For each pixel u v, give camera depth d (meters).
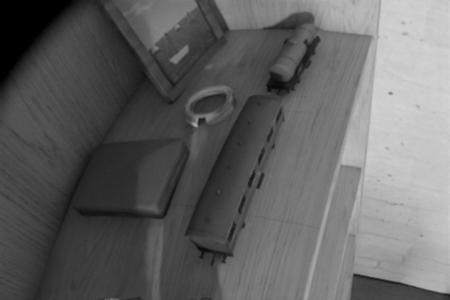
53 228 0.291
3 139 0.182
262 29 0.379
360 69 0.349
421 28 0.485
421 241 1.310
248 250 0.291
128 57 0.311
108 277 0.286
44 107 0.219
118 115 0.343
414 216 1.156
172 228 0.298
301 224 0.296
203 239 0.254
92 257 0.292
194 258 0.290
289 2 0.332
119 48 0.287
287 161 0.314
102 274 0.287
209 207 0.252
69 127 0.268
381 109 0.725
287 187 0.306
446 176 0.909
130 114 0.342
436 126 0.733
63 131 0.261
